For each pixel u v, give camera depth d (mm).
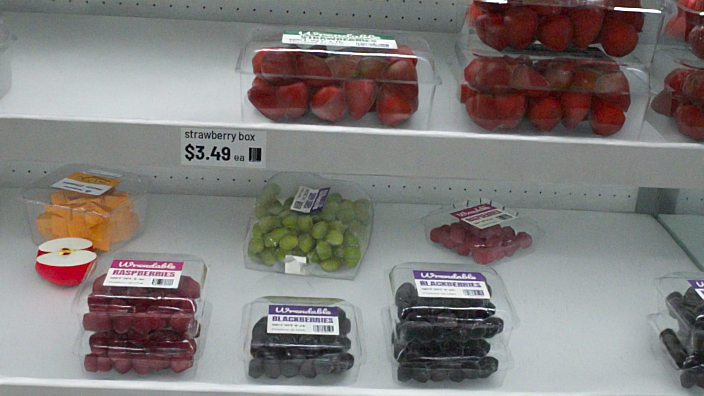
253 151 865
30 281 1125
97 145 857
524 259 1266
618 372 1018
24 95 943
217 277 1165
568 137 884
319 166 874
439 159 877
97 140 855
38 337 1011
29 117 845
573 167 886
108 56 1101
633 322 1123
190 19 1310
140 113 911
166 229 1284
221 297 1119
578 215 1420
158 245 1237
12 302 1076
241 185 1400
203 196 1398
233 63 1105
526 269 1239
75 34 1192
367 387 963
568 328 1101
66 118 848
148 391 919
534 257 1274
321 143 866
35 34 1180
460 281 989
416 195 1419
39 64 1052
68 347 997
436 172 881
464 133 875
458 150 874
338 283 1170
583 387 987
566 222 1392
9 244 1212
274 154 868
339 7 1314
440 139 870
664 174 892
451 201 1425
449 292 965
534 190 1425
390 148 871
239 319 1074
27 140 852
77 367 963
